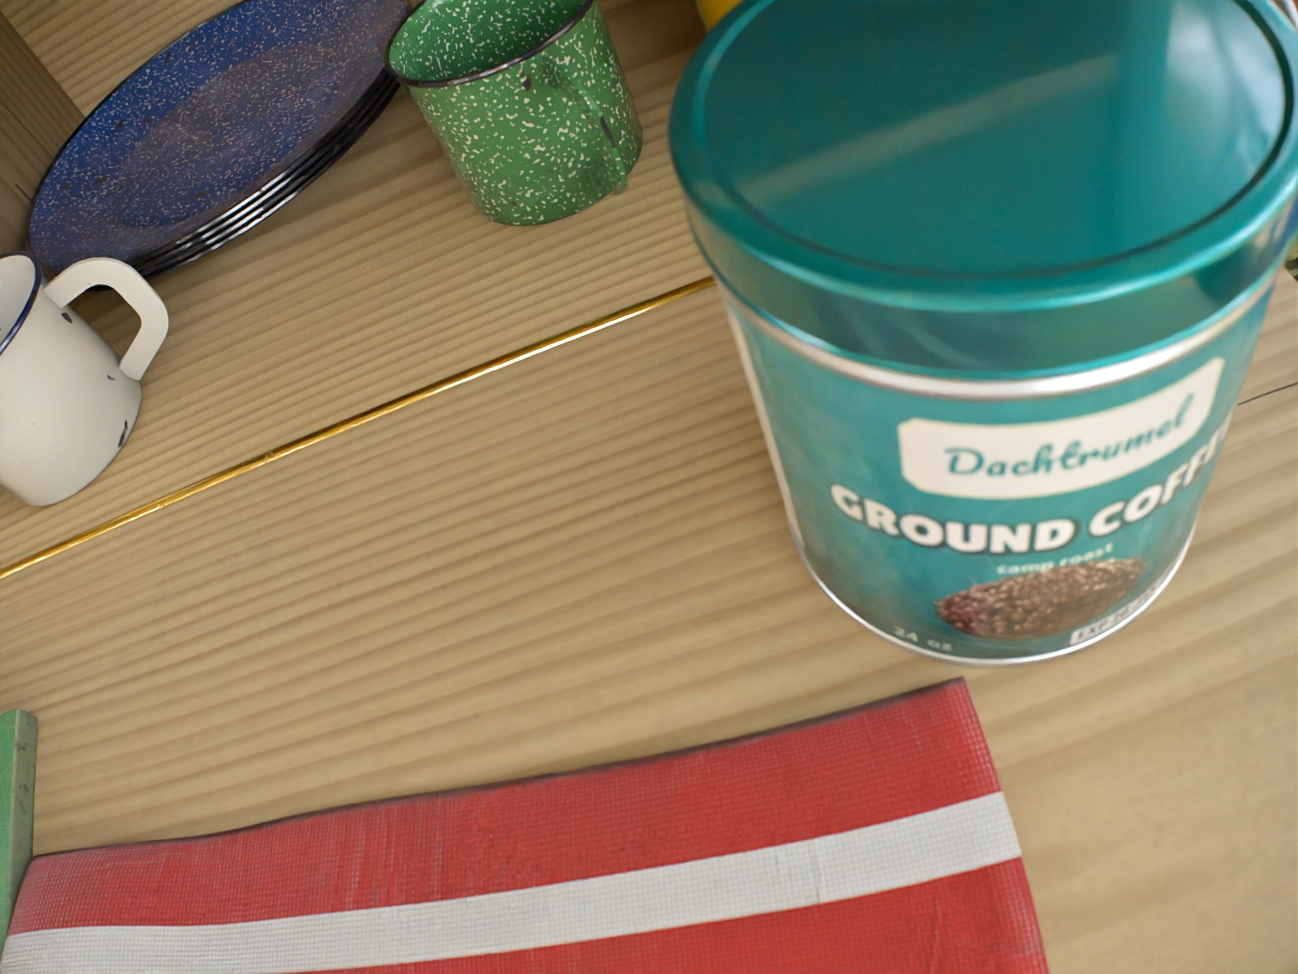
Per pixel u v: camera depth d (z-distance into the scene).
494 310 0.385
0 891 0.296
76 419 0.392
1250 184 0.136
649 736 0.271
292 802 0.295
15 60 0.563
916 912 0.217
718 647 0.279
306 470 0.371
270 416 0.395
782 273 0.157
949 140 0.160
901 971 0.212
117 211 0.514
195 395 0.421
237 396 0.410
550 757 0.277
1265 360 0.270
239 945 0.268
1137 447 0.170
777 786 0.246
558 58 0.344
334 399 0.388
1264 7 0.155
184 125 0.546
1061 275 0.137
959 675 0.253
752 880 0.234
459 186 0.440
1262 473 0.252
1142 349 0.144
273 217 0.480
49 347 0.374
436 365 0.379
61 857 0.299
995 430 0.166
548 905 0.248
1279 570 0.237
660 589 0.295
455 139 0.371
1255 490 0.251
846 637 0.269
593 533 0.314
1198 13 0.160
